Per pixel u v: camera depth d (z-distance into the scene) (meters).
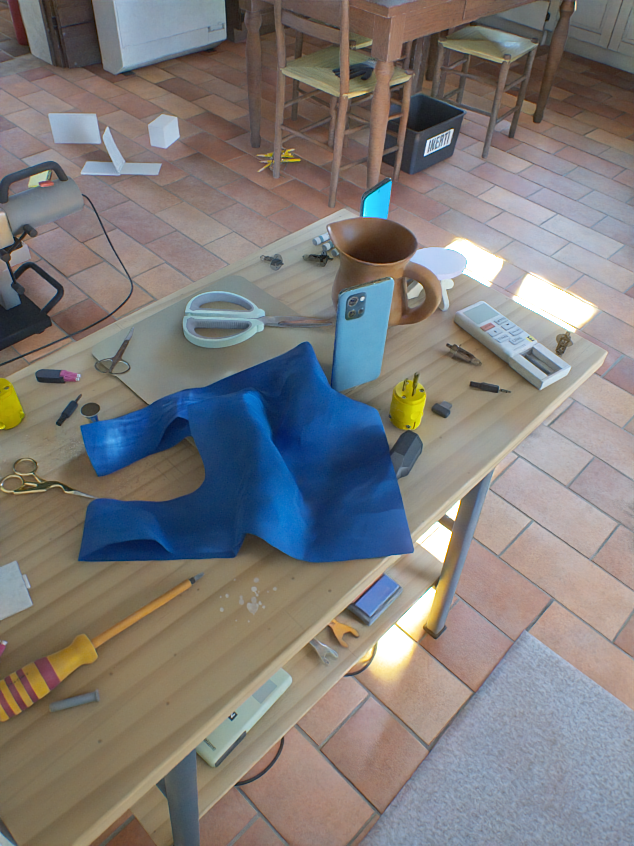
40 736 0.544
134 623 0.615
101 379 0.830
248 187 2.771
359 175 2.884
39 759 0.532
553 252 2.540
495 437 0.793
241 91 3.455
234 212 2.632
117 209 2.612
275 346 0.880
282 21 2.388
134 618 0.604
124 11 3.281
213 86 3.486
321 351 0.877
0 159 2.856
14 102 3.263
